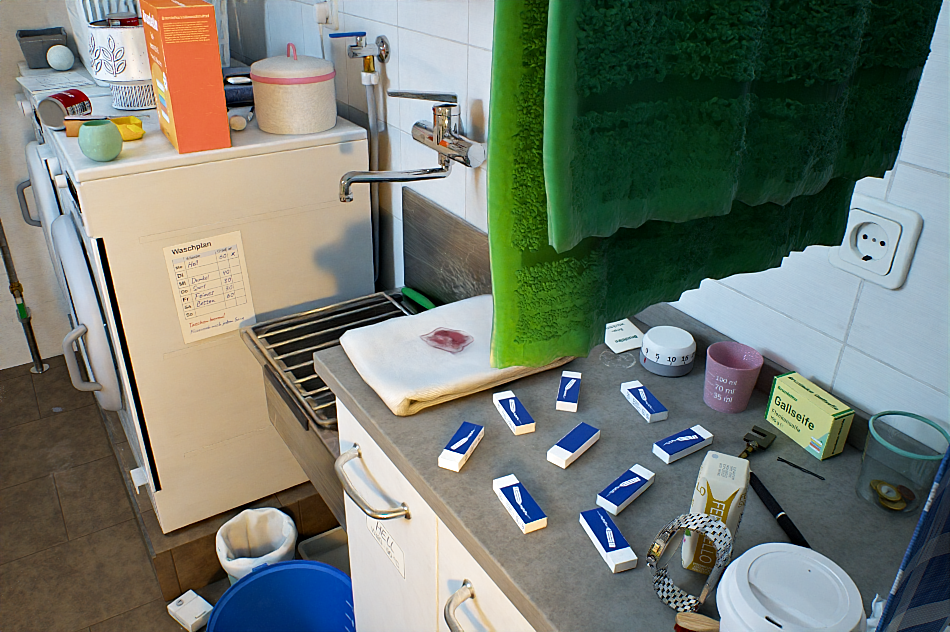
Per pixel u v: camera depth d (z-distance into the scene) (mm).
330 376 899
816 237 476
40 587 1700
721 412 842
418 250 1548
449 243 1429
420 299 1542
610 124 286
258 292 1529
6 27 2120
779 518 682
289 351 1520
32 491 1983
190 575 1684
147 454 1538
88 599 1675
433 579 833
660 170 315
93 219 1292
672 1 282
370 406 839
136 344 1429
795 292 822
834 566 475
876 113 384
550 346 351
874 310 747
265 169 1429
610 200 301
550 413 834
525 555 648
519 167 311
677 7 286
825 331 801
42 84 1834
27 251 2400
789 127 338
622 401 858
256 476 1717
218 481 1664
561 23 246
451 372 866
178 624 1625
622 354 950
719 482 584
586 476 742
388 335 933
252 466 1699
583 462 761
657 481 737
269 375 1330
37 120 1774
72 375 1470
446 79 1320
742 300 887
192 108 1318
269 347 1389
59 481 2022
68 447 2151
